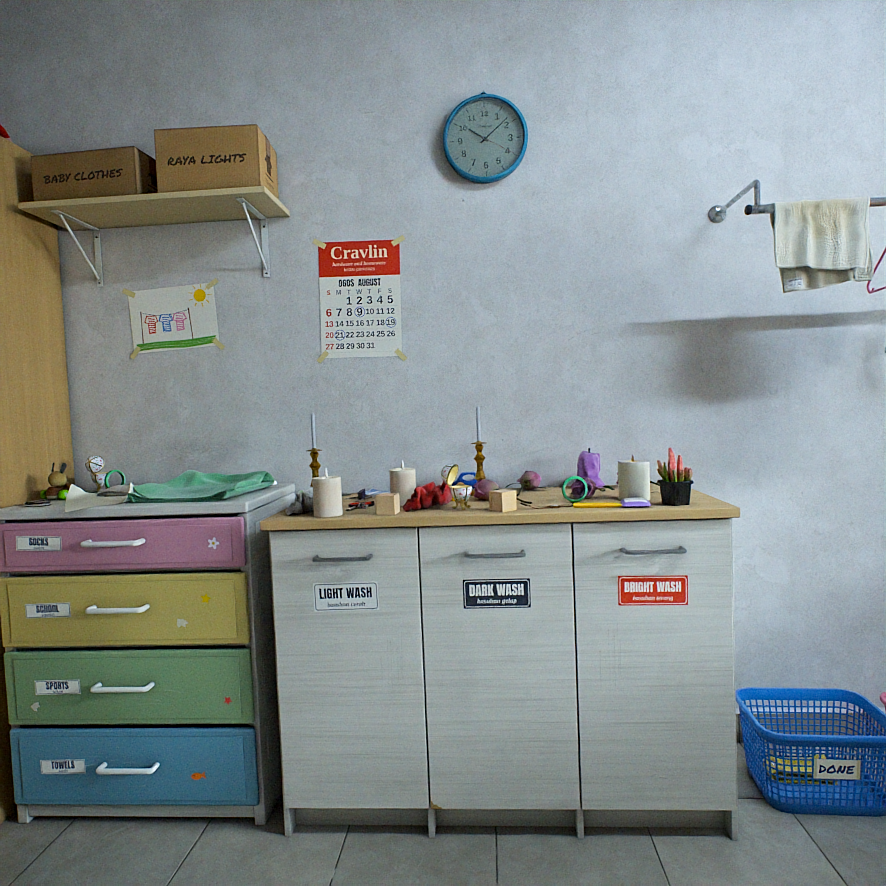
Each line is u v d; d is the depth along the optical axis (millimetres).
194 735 1760
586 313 2080
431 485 1806
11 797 1880
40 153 2184
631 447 2092
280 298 2150
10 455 1926
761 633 2093
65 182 1955
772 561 2078
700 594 1599
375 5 2078
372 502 1860
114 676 1765
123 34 2142
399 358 2131
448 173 2089
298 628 1678
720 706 1610
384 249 2115
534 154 2066
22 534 1763
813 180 2009
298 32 2100
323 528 1643
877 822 1689
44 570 1768
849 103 1989
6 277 1937
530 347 2099
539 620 1631
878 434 2034
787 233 1724
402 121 2091
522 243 2083
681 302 2057
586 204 2062
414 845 1674
